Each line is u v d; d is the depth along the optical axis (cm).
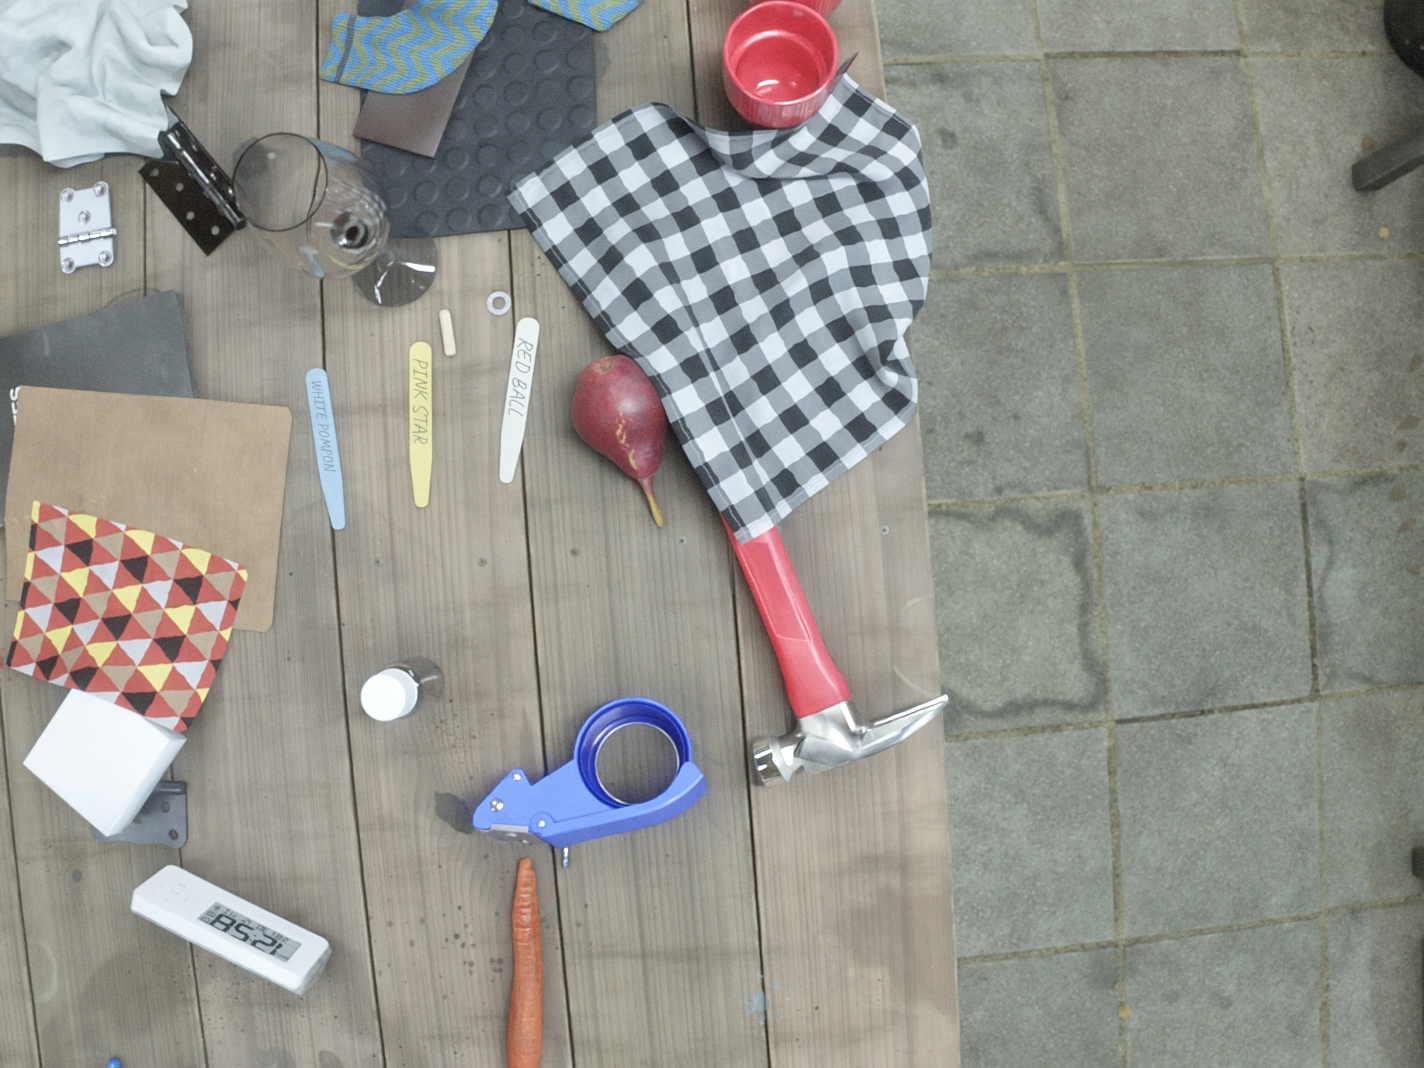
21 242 78.8
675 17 79.0
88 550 77.3
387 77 77.5
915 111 159.9
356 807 77.7
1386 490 157.4
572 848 76.9
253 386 78.2
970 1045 154.7
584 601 77.5
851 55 75.6
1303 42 160.1
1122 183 159.3
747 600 77.5
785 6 70.2
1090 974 155.0
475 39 77.6
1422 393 158.0
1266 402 158.0
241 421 77.4
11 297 78.6
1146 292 158.8
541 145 78.3
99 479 76.6
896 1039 76.3
